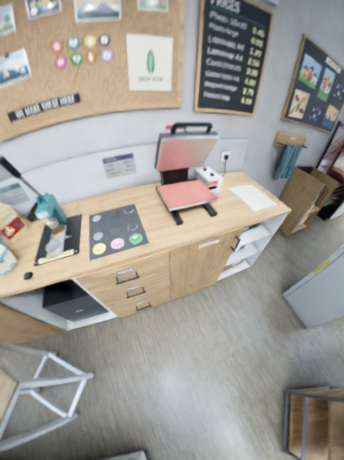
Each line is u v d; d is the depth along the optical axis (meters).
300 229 2.020
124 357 1.086
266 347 1.126
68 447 0.565
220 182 0.966
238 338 1.196
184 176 0.984
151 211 0.905
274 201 1.029
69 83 0.500
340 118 1.197
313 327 1.193
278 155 1.372
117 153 0.874
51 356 0.919
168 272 0.913
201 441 0.683
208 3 0.362
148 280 0.896
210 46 0.549
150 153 0.956
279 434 0.649
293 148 1.227
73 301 0.909
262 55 0.619
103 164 0.889
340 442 0.313
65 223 0.807
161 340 1.194
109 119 0.723
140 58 0.526
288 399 0.819
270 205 0.985
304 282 1.156
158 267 0.827
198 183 0.946
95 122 0.705
